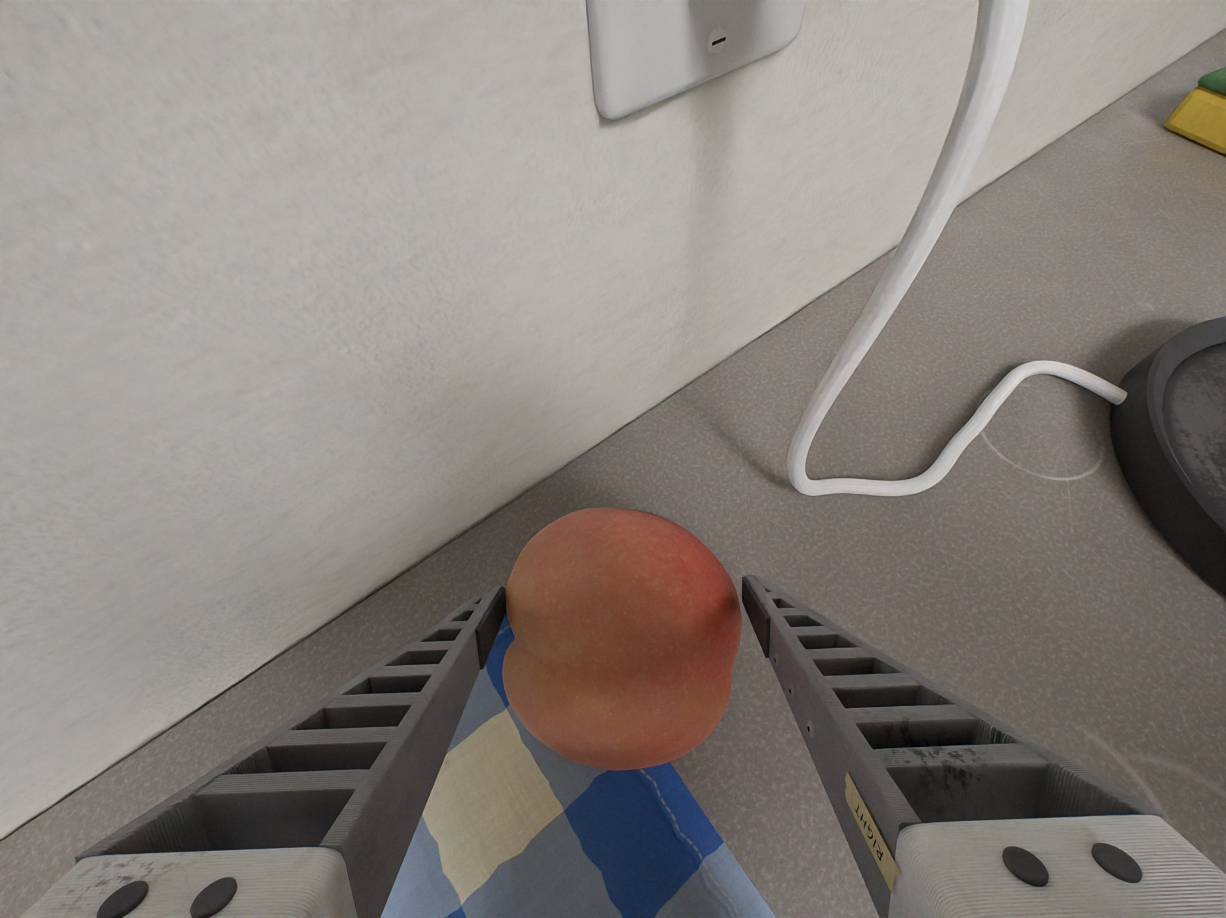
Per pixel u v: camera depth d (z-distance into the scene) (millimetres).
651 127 134
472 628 121
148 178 80
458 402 161
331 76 85
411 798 84
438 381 150
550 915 151
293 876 61
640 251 166
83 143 73
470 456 186
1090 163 345
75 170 74
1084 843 61
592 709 121
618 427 245
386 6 84
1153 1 298
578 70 111
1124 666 181
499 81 103
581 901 152
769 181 184
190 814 74
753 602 134
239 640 176
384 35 86
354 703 94
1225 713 172
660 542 140
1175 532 199
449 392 156
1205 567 193
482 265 131
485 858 158
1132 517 210
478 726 178
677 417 246
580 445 234
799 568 204
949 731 84
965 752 76
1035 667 182
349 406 136
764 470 229
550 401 194
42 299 82
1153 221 310
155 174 80
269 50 79
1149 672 180
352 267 110
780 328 275
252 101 81
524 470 217
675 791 166
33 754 152
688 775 169
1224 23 440
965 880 57
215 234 91
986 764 74
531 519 220
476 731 177
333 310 114
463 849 160
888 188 249
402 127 97
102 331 90
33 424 93
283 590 172
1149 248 297
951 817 76
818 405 154
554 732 126
